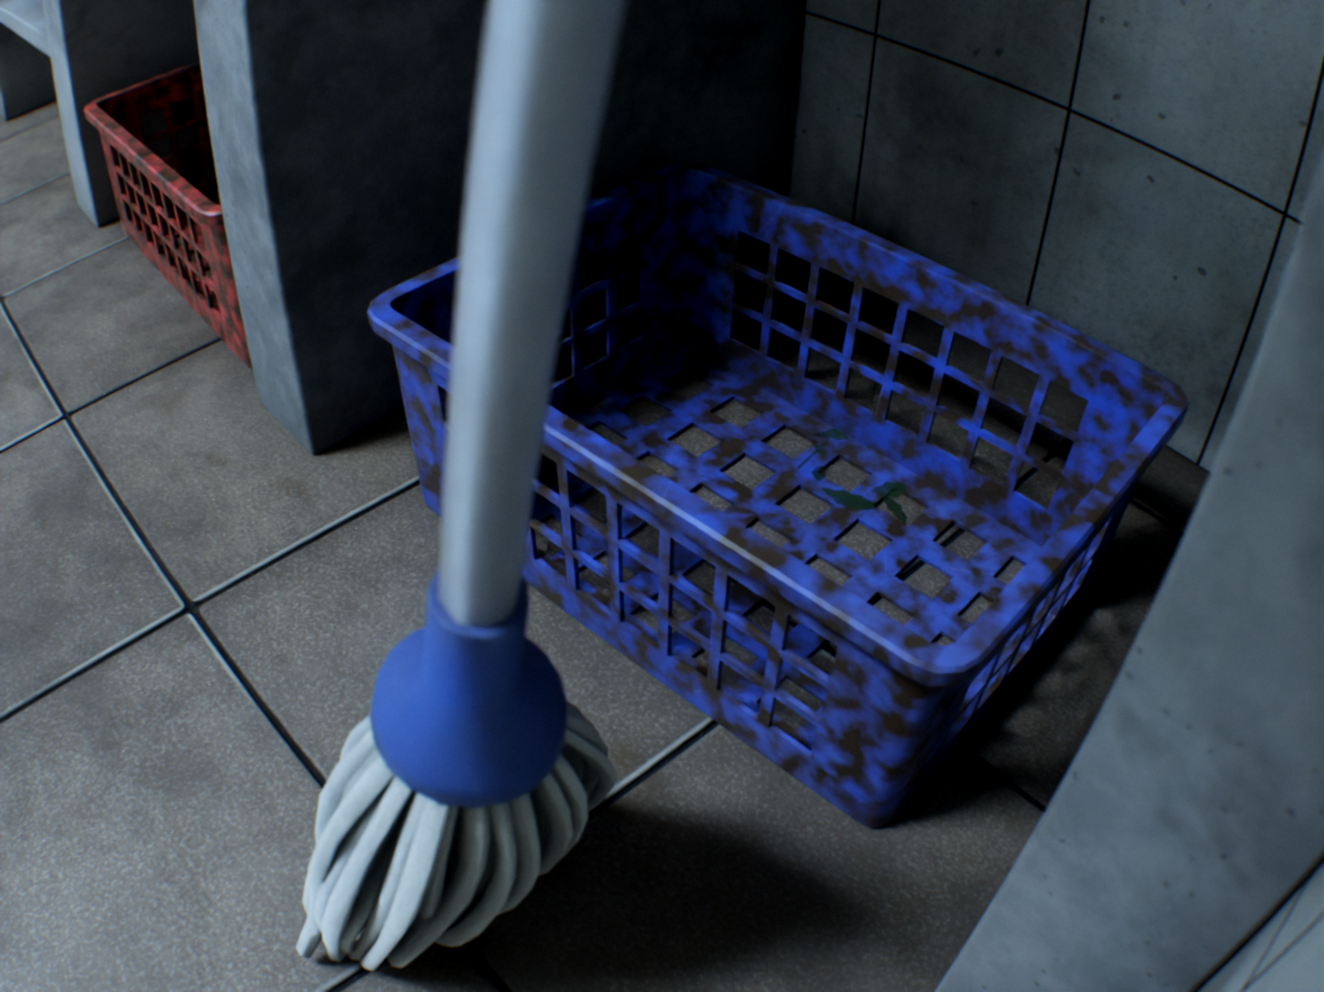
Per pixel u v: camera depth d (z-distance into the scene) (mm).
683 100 896
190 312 980
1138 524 802
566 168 193
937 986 527
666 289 890
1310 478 245
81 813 574
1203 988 354
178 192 811
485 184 197
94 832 565
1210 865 328
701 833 598
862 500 804
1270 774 294
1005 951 443
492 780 356
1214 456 841
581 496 800
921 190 950
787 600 538
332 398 807
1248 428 255
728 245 850
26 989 479
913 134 924
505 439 250
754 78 941
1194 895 340
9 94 1427
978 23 812
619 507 604
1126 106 751
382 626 702
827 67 955
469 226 209
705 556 567
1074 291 878
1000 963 451
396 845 401
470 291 220
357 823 392
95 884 539
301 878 560
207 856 564
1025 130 835
